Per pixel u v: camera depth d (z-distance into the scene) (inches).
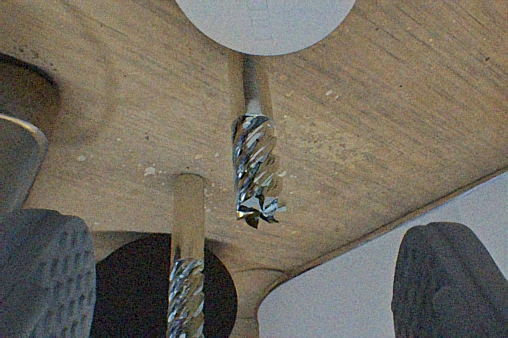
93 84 7.60
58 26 6.83
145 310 9.44
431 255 3.17
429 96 8.93
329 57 7.94
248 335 14.90
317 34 5.86
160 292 9.76
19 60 7.11
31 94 6.81
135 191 9.48
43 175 8.80
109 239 10.43
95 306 9.12
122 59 7.36
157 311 9.52
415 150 9.95
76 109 7.88
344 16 5.90
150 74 7.63
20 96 6.67
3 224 2.91
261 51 5.95
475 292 2.76
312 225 11.27
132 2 6.75
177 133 8.59
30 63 7.17
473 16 7.82
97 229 10.12
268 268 12.26
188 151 8.95
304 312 11.79
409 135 9.60
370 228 11.76
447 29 7.92
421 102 9.01
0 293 2.37
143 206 9.84
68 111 7.88
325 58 7.94
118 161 8.84
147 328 9.26
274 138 6.05
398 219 11.60
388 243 11.51
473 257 3.09
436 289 3.04
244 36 5.60
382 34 7.79
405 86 8.66
